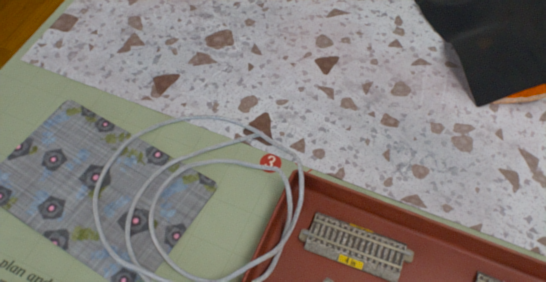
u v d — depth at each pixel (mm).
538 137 627
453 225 565
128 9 748
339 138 626
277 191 588
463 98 659
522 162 608
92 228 560
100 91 666
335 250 536
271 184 593
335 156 612
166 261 542
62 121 637
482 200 580
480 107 652
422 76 679
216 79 676
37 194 582
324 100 657
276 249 519
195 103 655
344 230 545
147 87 669
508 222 566
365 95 662
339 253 534
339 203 574
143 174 597
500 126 636
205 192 584
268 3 755
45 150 614
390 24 731
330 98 659
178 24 731
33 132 628
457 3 717
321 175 599
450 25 715
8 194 582
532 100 644
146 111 649
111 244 550
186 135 629
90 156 610
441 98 659
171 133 631
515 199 581
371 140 624
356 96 661
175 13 743
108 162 599
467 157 611
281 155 613
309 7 750
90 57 697
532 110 649
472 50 657
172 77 678
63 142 620
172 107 651
